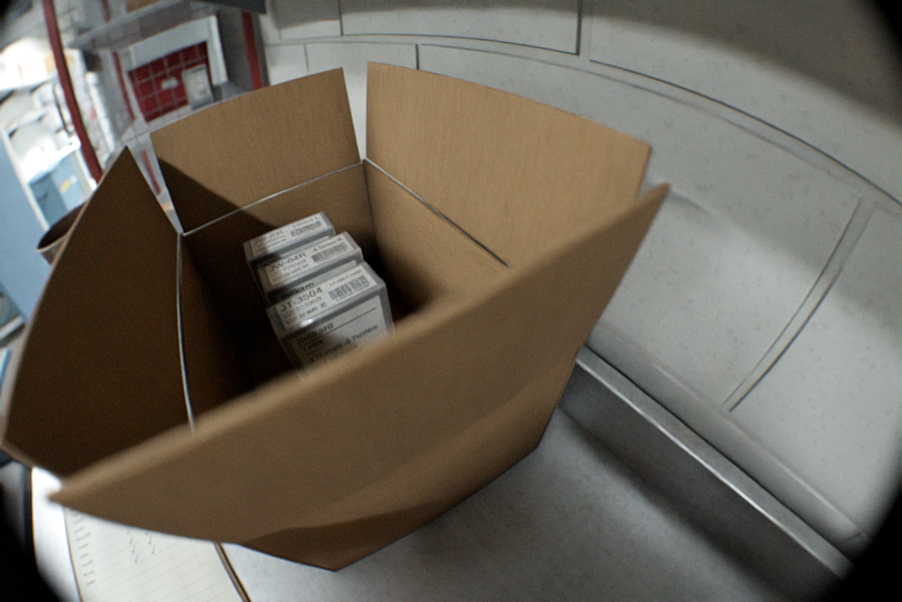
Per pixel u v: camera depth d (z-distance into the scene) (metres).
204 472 0.059
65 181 2.247
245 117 0.300
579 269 0.106
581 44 0.208
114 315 0.128
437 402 0.109
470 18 0.270
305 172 0.360
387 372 0.076
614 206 0.163
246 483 0.073
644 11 0.157
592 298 0.141
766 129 0.134
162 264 0.225
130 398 0.110
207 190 0.305
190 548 0.210
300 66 0.662
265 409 0.058
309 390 0.062
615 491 0.267
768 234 0.154
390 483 0.160
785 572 0.133
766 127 0.133
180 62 1.011
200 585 0.184
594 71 0.212
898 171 0.071
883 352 0.095
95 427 0.078
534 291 0.095
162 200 0.769
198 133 0.278
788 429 0.165
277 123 0.322
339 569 0.221
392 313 0.446
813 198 0.121
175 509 0.062
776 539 0.145
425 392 0.097
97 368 0.096
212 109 0.277
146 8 0.591
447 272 0.319
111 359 0.110
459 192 0.266
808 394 0.148
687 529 0.221
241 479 0.071
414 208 0.324
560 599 0.197
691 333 0.228
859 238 0.102
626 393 0.264
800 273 0.141
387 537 0.224
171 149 0.267
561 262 0.093
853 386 0.115
